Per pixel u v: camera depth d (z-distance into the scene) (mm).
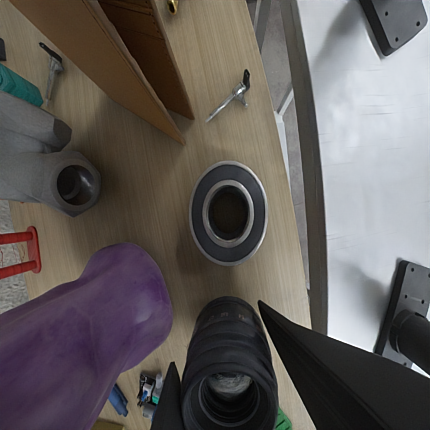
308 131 192
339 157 169
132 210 109
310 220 210
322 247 183
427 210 163
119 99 91
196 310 109
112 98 101
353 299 173
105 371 51
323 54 166
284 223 103
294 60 200
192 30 102
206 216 81
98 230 112
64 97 110
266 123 102
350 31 162
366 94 164
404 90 160
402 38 149
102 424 117
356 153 168
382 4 149
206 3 101
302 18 166
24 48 112
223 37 101
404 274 159
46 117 79
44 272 117
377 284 171
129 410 117
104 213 111
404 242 167
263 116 102
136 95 64
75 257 114
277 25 885
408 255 167
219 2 101
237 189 80
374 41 160
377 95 163
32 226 115
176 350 111
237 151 104
